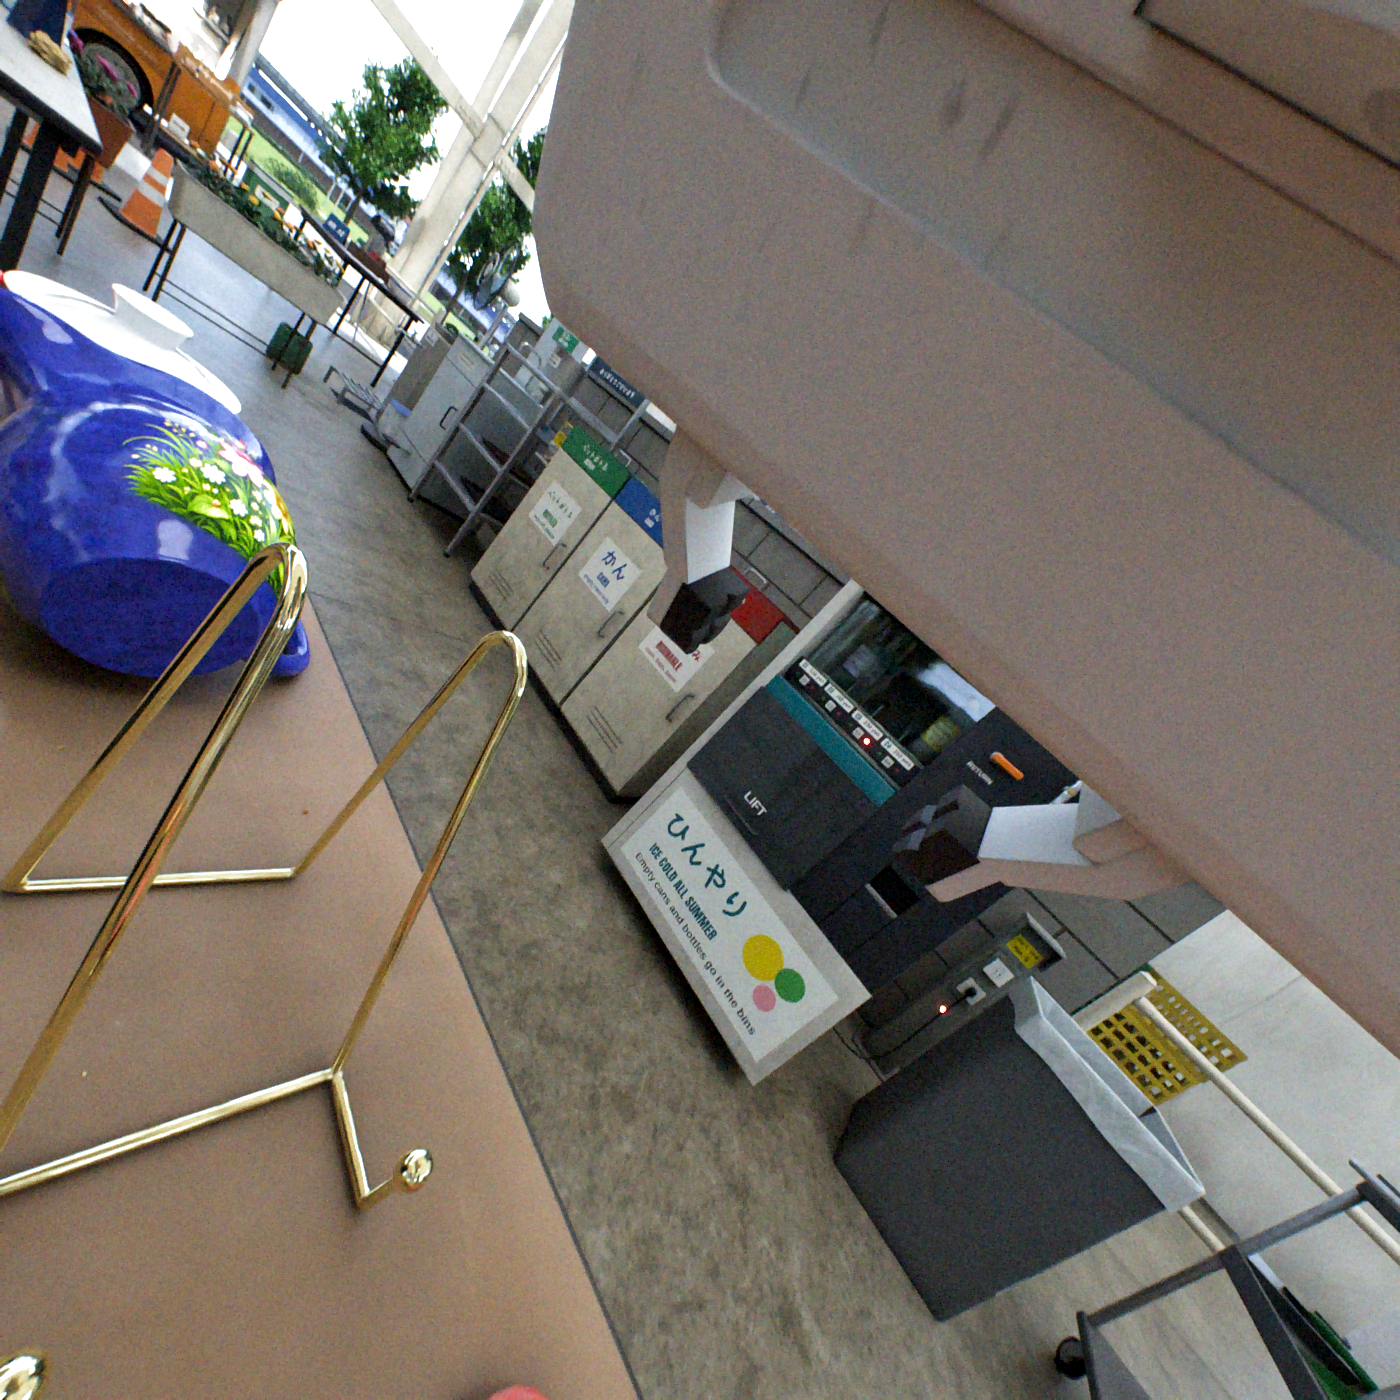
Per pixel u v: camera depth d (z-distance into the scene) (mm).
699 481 103
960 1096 1230
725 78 69
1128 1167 1072
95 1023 145
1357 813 62
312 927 204
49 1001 143
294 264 2523
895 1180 1269
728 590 124
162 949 167
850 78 62
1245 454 57
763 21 64
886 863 1169
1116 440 60
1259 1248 1223
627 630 1975
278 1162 150
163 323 301
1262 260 51
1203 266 53
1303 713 61
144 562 186
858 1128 1391
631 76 73
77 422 192
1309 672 59
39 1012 140
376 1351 137
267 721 261
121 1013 150
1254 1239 1233
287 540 240
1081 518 65
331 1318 136
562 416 3484
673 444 103
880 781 1202
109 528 181
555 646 2151
